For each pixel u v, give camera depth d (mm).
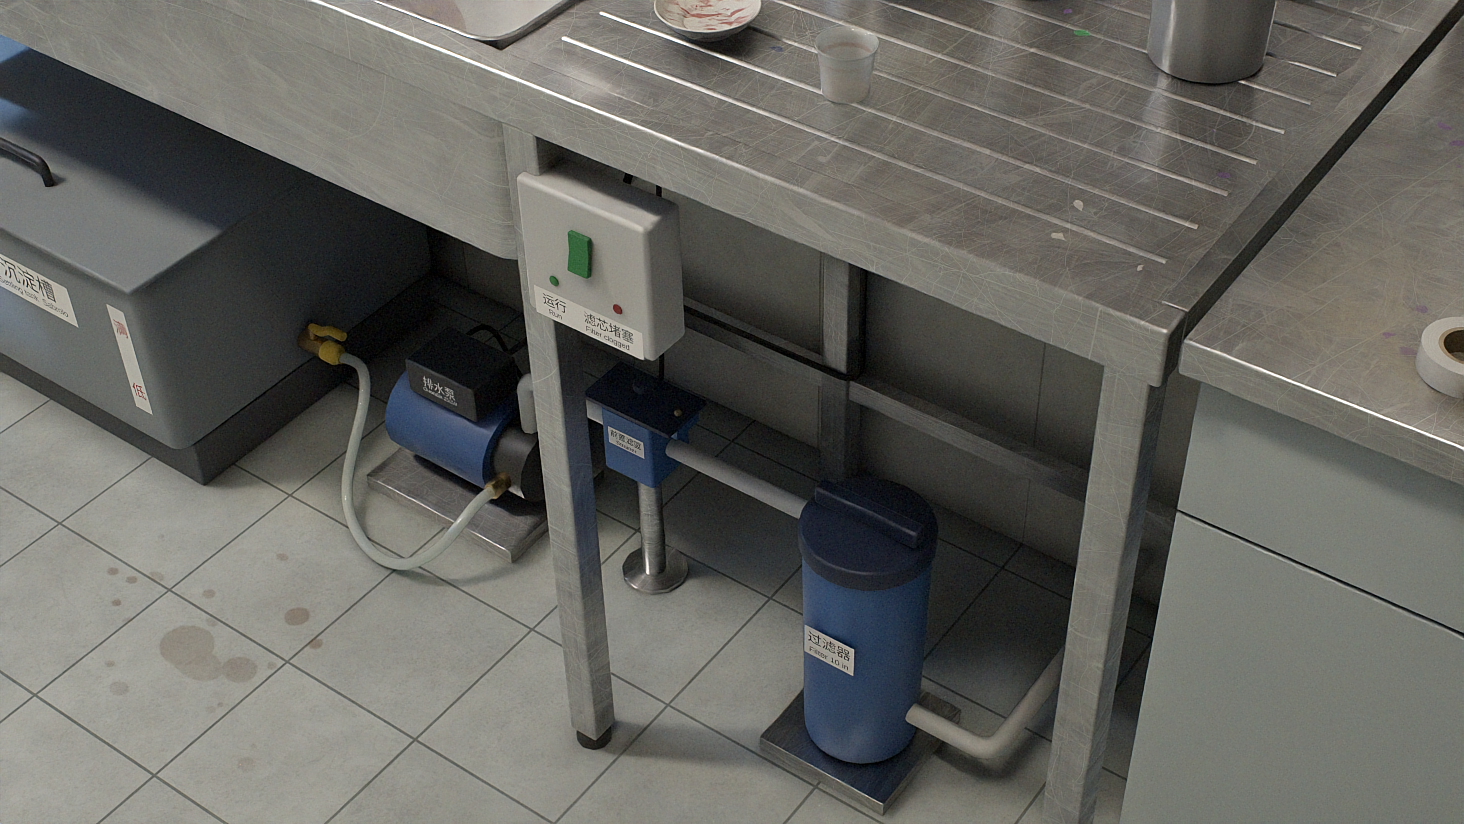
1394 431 1228
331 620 2284
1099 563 1477
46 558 2370
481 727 2158
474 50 1586
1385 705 1393
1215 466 1362
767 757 2119
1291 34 1592
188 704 2191
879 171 1455
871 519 1903
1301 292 1325
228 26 1812
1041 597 2290
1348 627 1372
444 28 1618
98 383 2428
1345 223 1384
